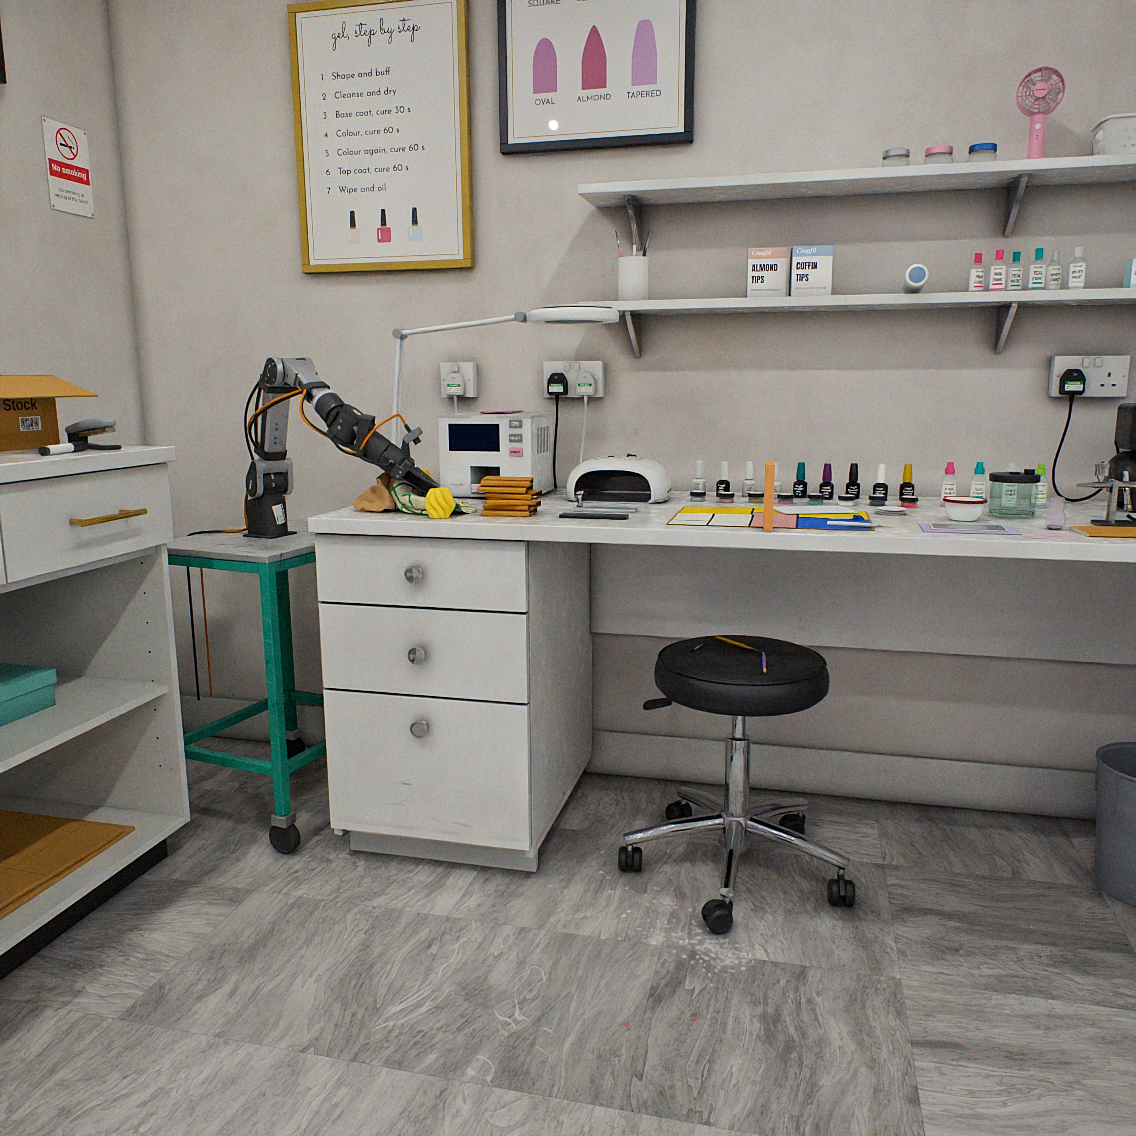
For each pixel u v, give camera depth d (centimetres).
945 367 215.7
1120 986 163.8
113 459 176.3
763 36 212.2
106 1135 132.5
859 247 215.4
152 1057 147.7
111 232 253.0
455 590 187.7
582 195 211.8
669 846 213.8
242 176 248.0
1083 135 200.9
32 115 226.0
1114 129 186.5
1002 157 205.3
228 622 274.2
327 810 232.6
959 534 166.0
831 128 212.3
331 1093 140.1
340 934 180.4
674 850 212.0
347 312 248.0
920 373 217.2
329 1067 145.4
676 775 248.0
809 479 227.5
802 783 240.2
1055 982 165.0
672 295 227.3
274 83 241.3
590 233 229.3
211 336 258.7
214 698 278.8
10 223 221.1
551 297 234.4
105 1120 135.2
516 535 180.4
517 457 216.0
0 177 217.9
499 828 195.1
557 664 209.9
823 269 206.6
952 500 180.2
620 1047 149.4
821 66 210.5
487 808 195.0
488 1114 135.9
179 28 244.7
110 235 252.7
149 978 167.3
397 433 216.2
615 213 227.0
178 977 167.6
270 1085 141.7
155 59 247.9
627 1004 159.7
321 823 225.8
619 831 221.0
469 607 187.6
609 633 246.9
